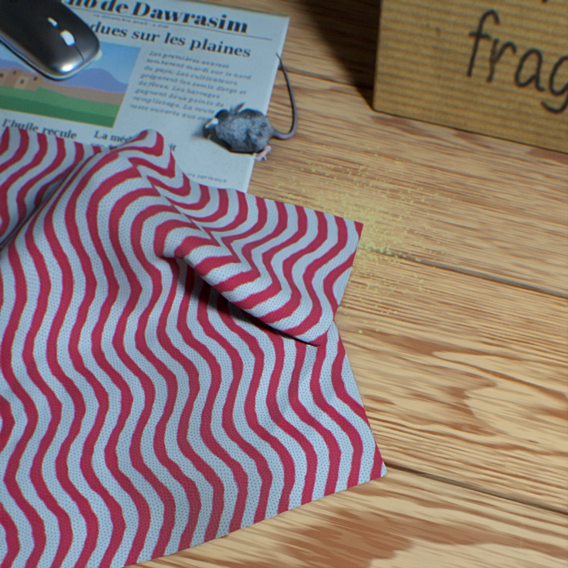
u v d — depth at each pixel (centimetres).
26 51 72.8
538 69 66.5
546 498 55.3
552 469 56.3
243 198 66.6
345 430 57.1
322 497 54.8
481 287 63.6
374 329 61.4
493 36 65.8
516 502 55.0
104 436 56.3
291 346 60.1
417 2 65.6
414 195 67.9
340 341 60.5
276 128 71.1
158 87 72.9
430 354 60.5
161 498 54.2
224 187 67.5
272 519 53.9
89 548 52.5
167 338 60.1
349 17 78.4
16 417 56.8
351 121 71.8
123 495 54.3
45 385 58.1
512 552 53.3
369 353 60.4
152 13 77.7
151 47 75.4
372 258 64.6
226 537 53.2
